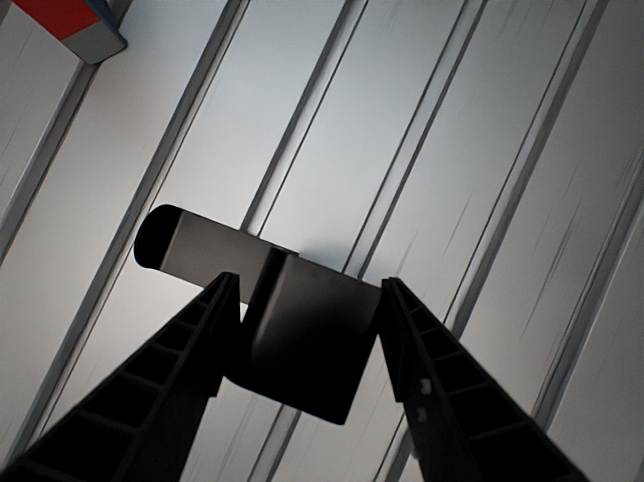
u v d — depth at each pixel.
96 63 0.221
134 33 0.212
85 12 0.179
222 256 0.203
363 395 0.200
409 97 0.208
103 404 0.070
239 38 0.211
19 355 0.203
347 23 0.223
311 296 0.095
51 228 0.207
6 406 0.202
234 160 0.207
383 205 0.217
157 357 0.083
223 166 0.207
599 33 0.209
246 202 0.206
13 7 0.213
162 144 0.210
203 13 0.212
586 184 0.205
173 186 0.207
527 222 0.204
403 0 0.211
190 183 0.207
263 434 0.200
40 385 0.203
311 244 0.205
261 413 0.200
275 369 0.095
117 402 0.073
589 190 0.204
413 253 0.204
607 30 0.209
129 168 0.208
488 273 0.203
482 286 0.203
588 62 0.208
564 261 0.203
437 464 0.070
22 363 0.203
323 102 0.209
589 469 0.197
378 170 0.206
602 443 0.198
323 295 0.095
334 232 0.205
